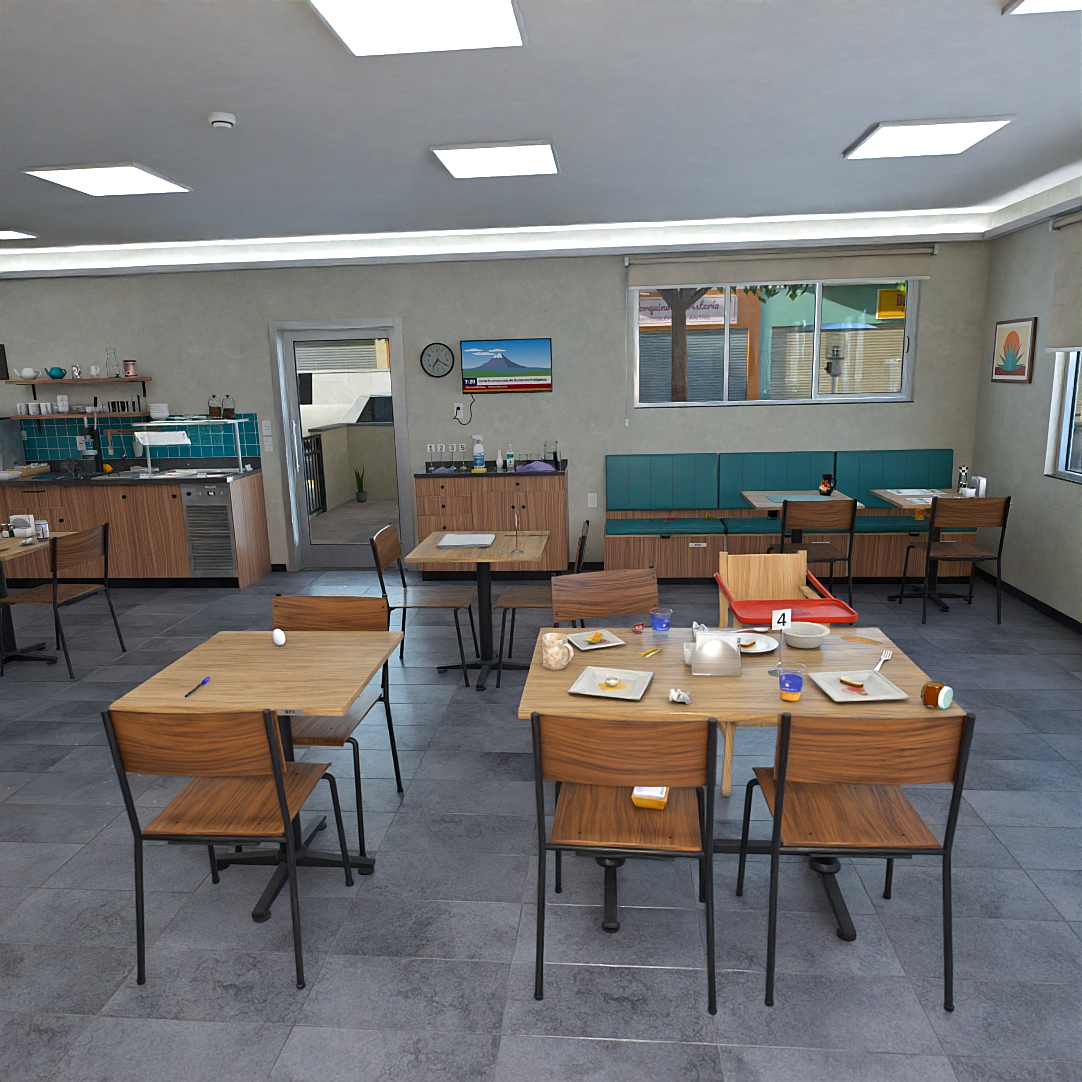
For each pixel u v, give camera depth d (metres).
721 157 4.312
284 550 7.171
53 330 6.944
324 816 3.100
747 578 3.459
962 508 5.117
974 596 5.879
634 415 6.668
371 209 5.416
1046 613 5.395
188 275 6.749
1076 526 5.059
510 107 3.405
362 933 2.499
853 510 5.171
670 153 4.204
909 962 2.317
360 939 2.473
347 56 2.815
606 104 3.399
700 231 6.336
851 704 2.247
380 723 4.004
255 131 3.640
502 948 2.418
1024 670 4.461
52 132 3.575
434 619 5.678
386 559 4.531
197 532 6.551
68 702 4.374
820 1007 2.164
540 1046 2.063
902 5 2.530
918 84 3.257
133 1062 2.048
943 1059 1.993
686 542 6.291
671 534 6.270
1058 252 5.168
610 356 6.589
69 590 4.936
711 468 6.644
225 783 2.525
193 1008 2.219
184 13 2.452
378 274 6.614
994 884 2.651
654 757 2.031
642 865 2.803
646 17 2.567
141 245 6.598
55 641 5.418
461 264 6.542
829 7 2.530
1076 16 2.647
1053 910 2.519
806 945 2.396
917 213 6.104
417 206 5.359
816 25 2.662
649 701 2.304
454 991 2.255
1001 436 6.023
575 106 3.414
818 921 2.498
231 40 2.656
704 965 2.328
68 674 4.796
